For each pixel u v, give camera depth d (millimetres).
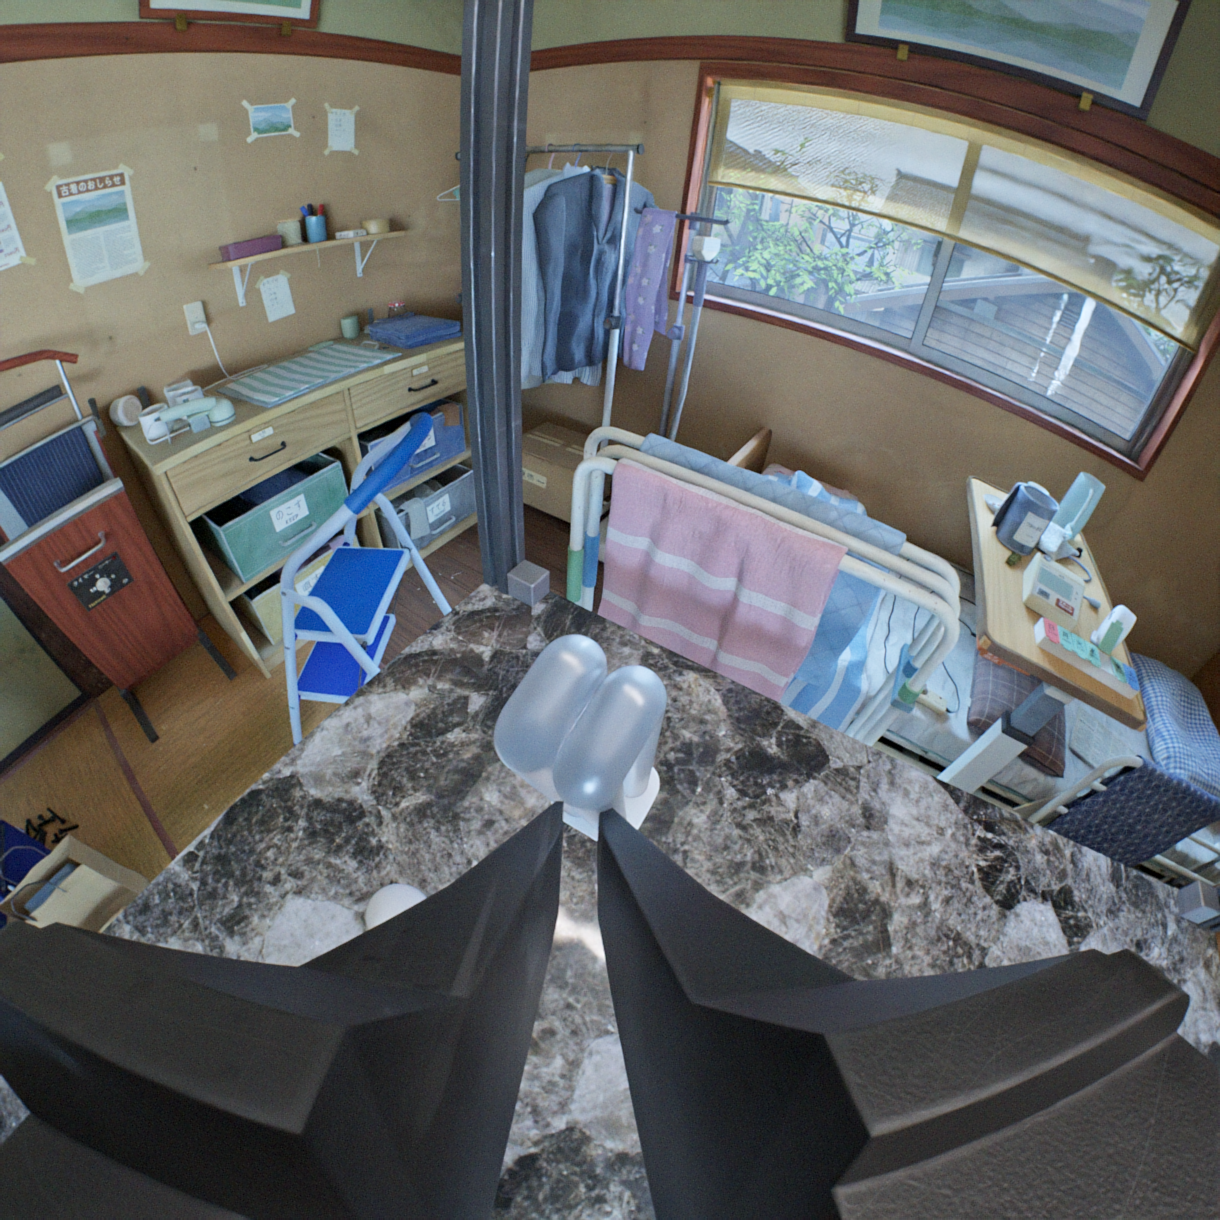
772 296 1539
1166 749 880
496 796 426
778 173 1214
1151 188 635
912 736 1077
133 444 926
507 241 360
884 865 394
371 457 1028
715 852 403
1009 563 891
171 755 1147
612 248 1412
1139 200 677
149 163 735
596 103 1293
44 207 576
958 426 1359
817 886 381
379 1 894
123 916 274
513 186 326
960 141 873
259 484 1319
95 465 893
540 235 1215
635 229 1405
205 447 942
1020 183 852
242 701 1328
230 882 325
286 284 1301
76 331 807
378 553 1169
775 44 917
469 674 524
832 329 1452
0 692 900
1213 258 621
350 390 1254
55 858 627
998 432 1288
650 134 1295
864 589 629
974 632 1275
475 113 277
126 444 1035
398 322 1493
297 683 1142
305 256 1303
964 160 901
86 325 824
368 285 1574
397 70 1120
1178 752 850
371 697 487
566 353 1576
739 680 715
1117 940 307
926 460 1484
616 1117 243
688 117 1202
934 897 368
